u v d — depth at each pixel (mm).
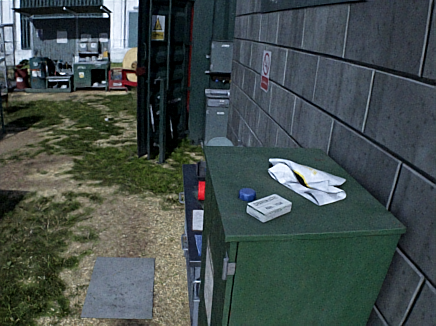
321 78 1400
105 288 2462
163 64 4661
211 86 5358
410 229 826
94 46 9434
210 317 1109
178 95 5155
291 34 1757
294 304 874
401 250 866
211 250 1111
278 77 1995
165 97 4542
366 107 1058
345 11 1167
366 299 908
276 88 2033
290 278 834
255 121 2549
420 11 765
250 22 2720
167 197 3927
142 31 4050
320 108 1430
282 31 1906
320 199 911
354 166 1134
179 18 4678
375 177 1004
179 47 4919
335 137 1278
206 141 5343
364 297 903
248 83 2792
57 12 8963
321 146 1405
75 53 9678
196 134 5600
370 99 1042
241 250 781
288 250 798
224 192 943
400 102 878
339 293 881
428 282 743
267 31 2220
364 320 946
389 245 838
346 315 923
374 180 1009
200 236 1751
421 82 793
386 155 948
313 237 777
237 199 910
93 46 9430
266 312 872
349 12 1147
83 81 9416
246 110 2858
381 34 951
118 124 6567
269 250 791
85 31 9465
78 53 9429
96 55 9788
